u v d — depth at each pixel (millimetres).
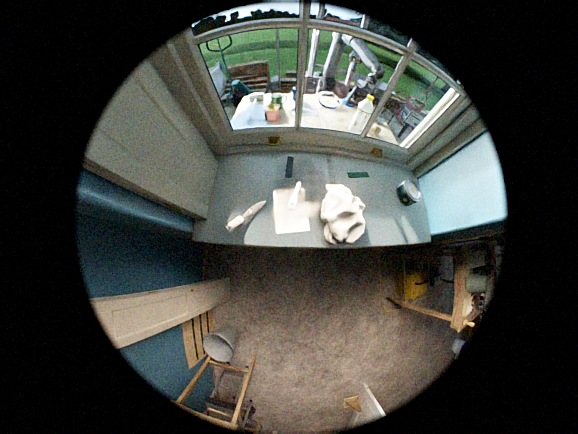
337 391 749
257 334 981
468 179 212
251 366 757
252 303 1066
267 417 602
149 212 219
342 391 744
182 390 352
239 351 914
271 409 660
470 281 330
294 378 830
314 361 895
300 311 1053
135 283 383
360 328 987
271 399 721
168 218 285
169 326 419
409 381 662
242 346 934
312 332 993
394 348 877
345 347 933
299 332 994
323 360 896
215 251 1184
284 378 829
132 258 392
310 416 614
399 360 812
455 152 244
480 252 309
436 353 740
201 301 720
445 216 324
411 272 977
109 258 264
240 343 943
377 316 1012
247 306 1057
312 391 765
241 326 998
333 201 372
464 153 208
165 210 273
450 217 300
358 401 630
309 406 681
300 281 1128
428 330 887
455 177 265
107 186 107
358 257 1181
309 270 1154
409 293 870
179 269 758
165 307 441
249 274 1138
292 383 807
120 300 227
